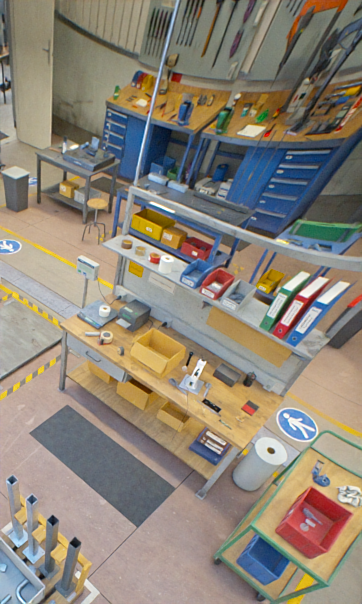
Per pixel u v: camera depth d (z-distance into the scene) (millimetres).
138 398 3776
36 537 2544
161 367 3056
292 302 2347
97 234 6274
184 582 3144
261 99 6193
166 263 2878
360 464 3788
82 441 3920
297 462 2761
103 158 5918
